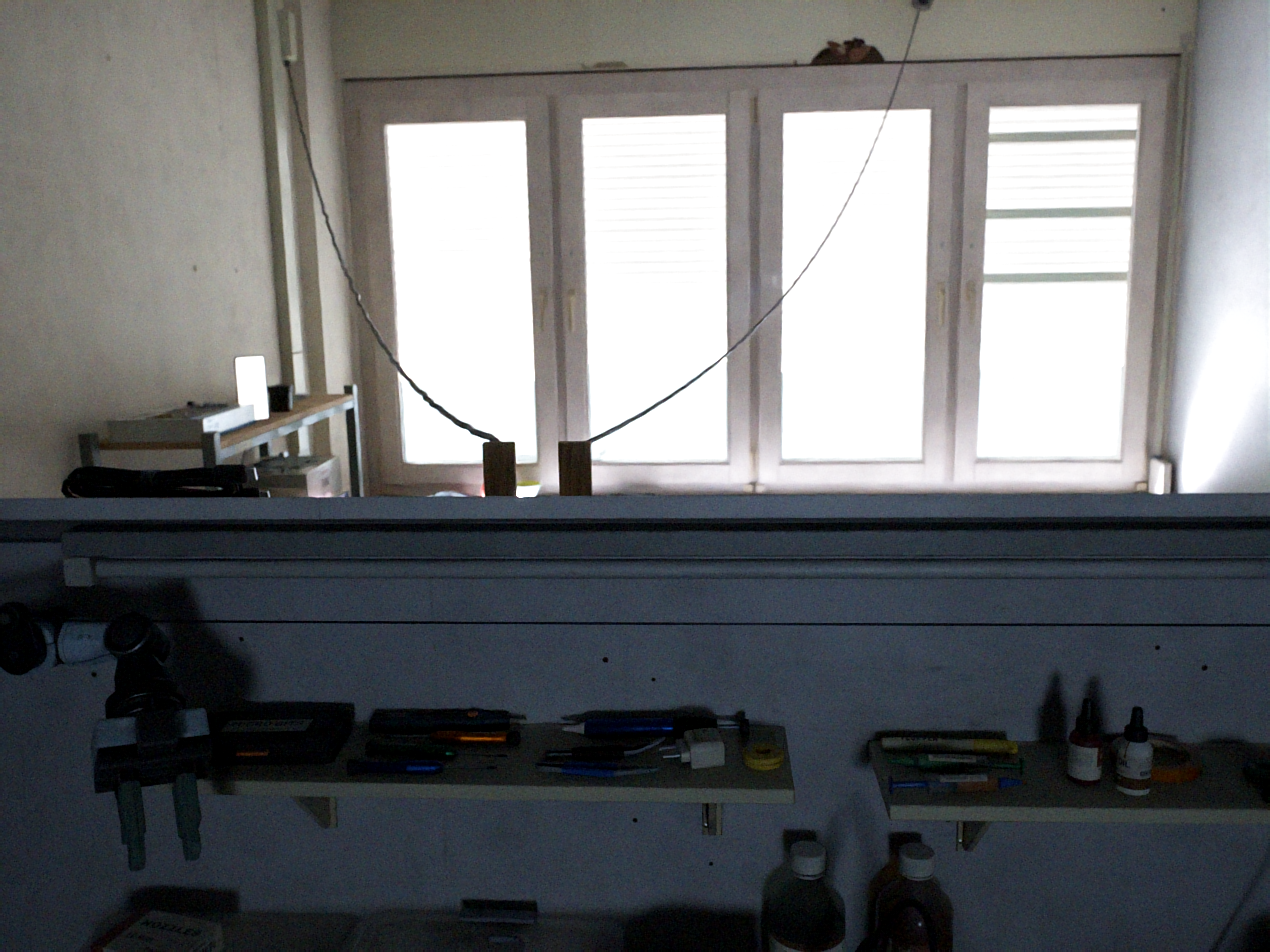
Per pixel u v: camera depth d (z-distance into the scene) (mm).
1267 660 1155
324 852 1273
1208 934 1217
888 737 1200
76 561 898
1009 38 3759
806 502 833
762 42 3816
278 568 896
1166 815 1037
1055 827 1206
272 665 1234
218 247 3143
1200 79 3689
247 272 3340
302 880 1282
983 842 1215
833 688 1193
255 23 3404
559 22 3851
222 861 1285
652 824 1238
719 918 1254
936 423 4035
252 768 1125
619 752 1129
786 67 3862
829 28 3793
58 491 2364
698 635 1193
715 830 1208
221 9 3165
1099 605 1156
